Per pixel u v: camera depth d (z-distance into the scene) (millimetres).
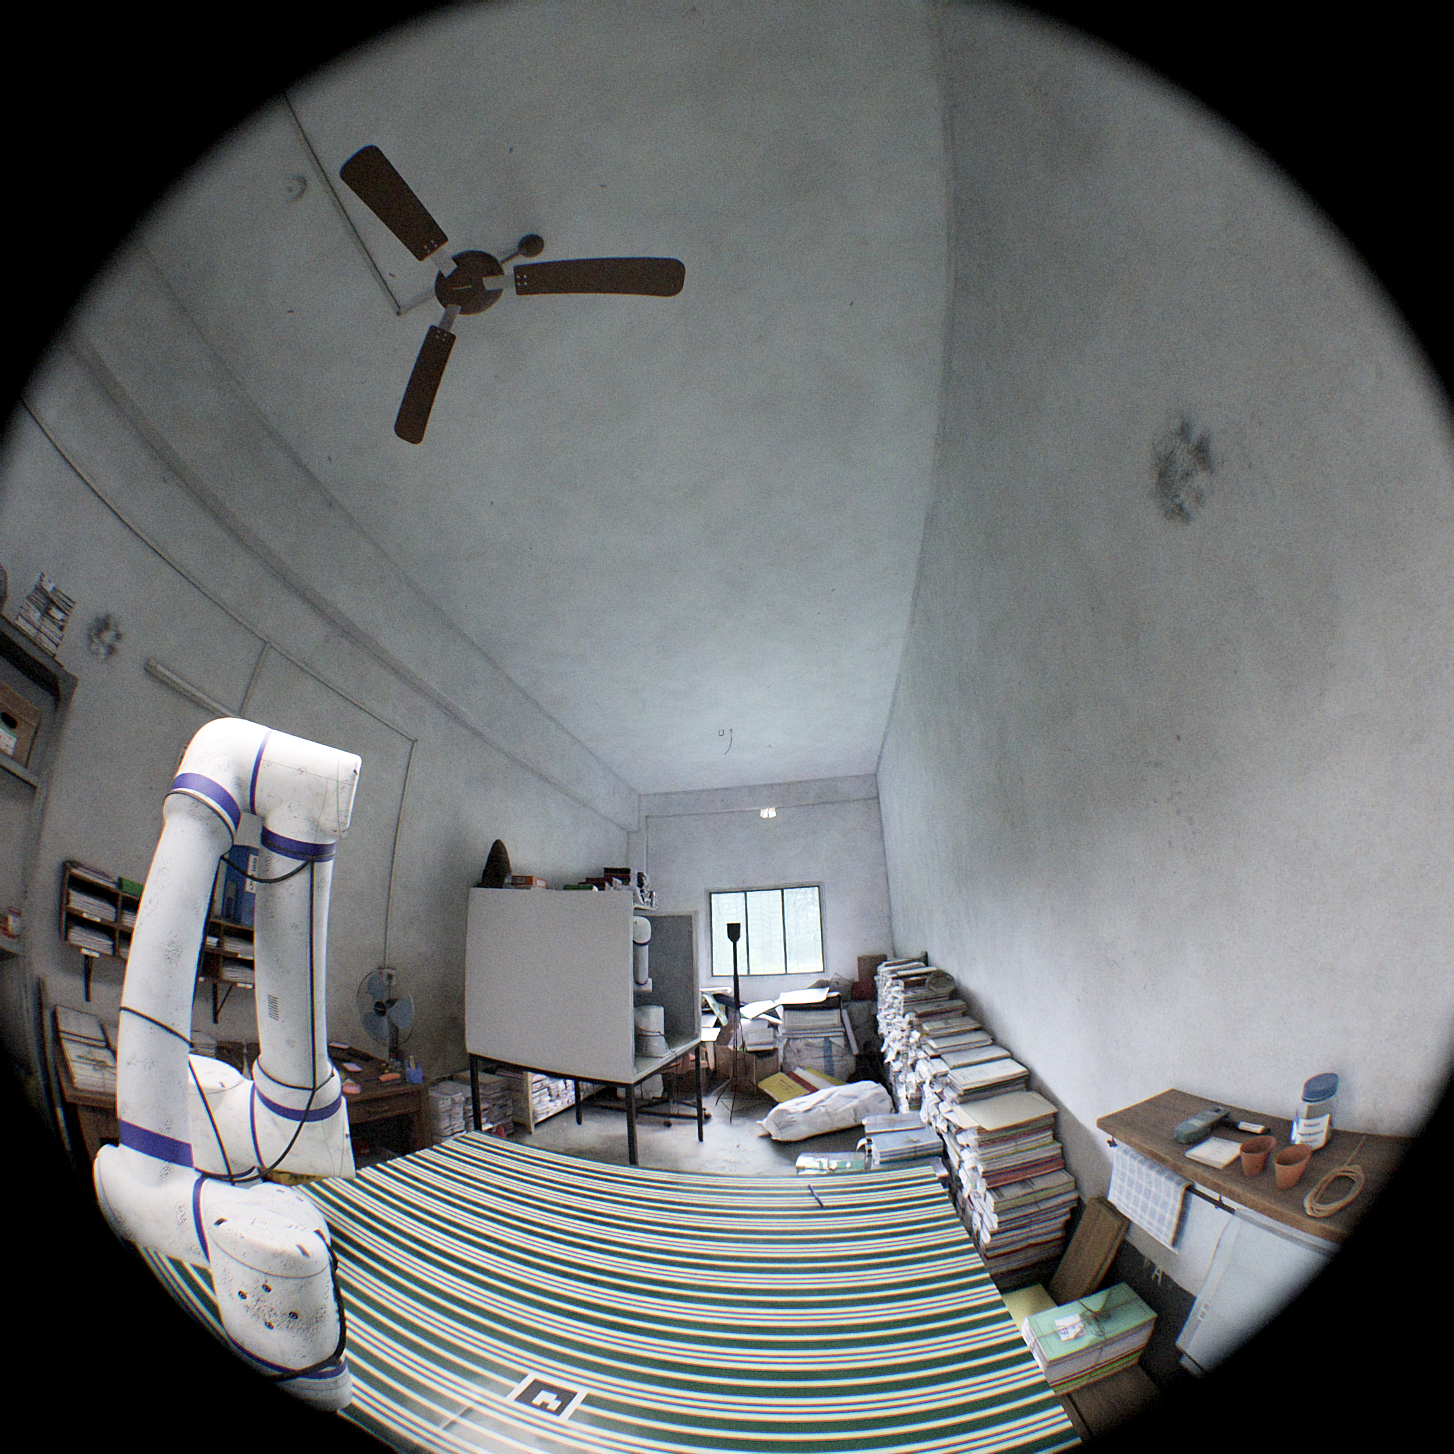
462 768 3448
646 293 910
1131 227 352
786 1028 4386
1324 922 331
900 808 4761
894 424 1954
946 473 2062
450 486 2117
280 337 997
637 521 2527
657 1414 146
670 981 3309
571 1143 2504
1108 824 1122
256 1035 1265
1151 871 900
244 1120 302
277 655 1817
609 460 2132
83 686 657
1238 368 335
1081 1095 1049
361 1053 1669
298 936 439
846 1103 2868
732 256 1224
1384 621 213
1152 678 877
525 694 4204
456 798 3334
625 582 2987
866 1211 679
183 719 1226
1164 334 468
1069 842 1366
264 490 1482
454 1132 2026
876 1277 439
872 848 6119
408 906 2643
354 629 2314
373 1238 367
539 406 1790
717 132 721
